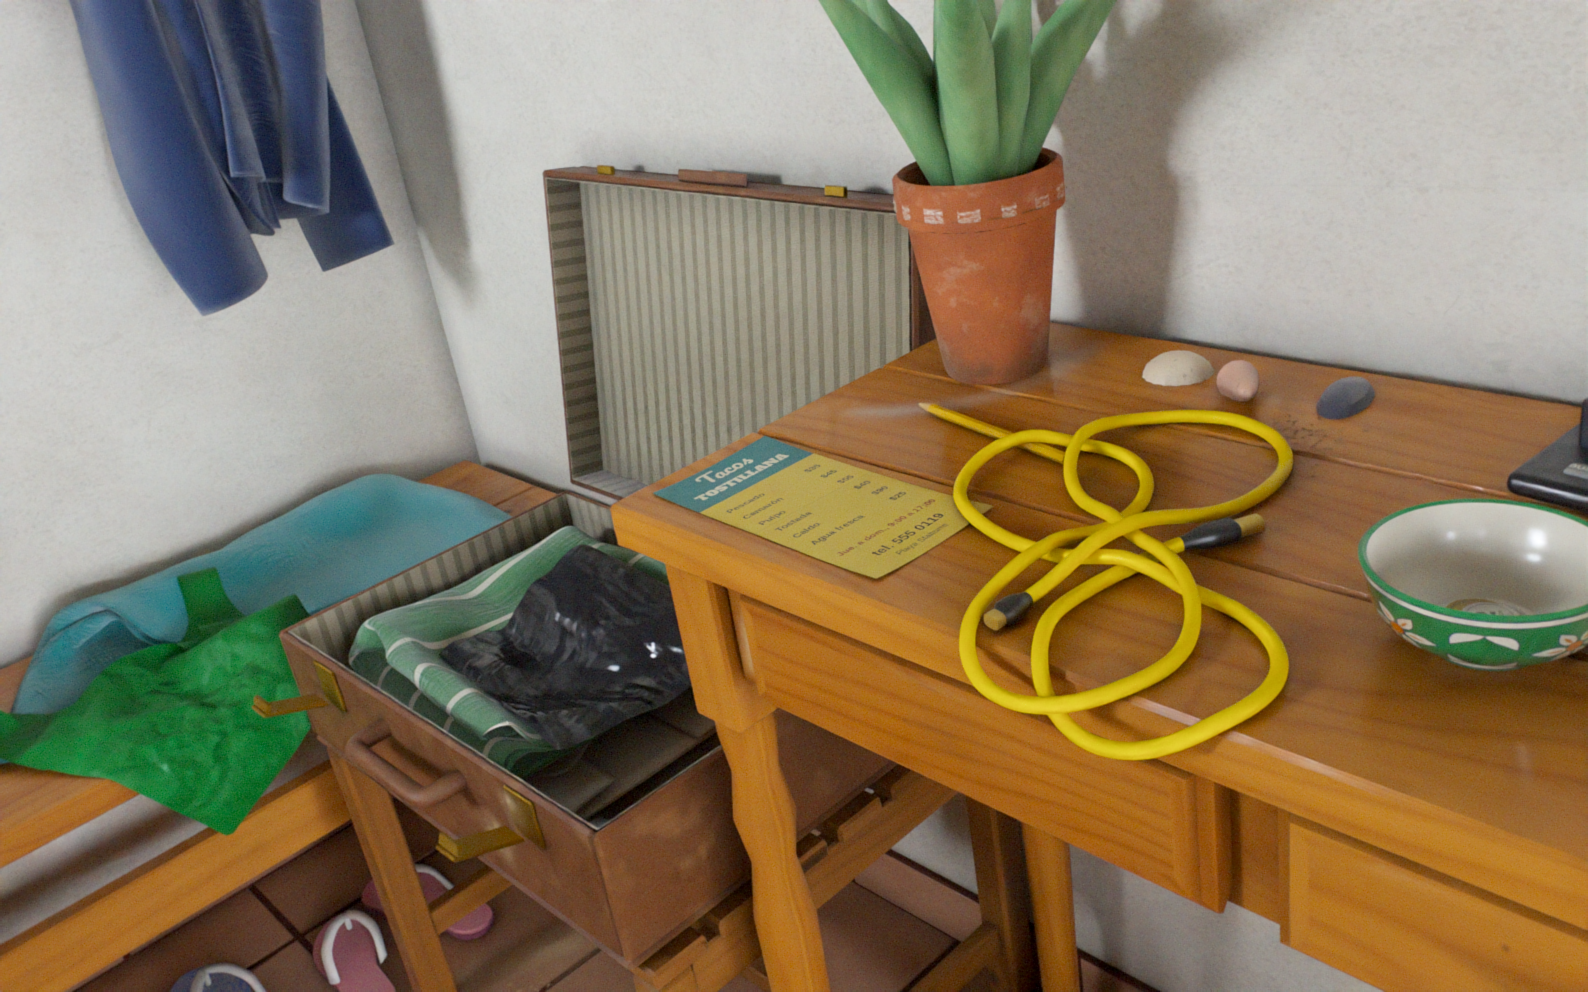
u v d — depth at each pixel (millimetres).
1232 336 1027
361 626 1383
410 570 1473
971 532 807
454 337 1911
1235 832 670
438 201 1792
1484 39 823
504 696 1285
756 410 1401
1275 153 945
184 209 1510
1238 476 822
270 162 1614
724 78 1310
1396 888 587
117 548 1673
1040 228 958
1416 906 583
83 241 1578
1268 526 763
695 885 1106
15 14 1486
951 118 898
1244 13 922
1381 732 591
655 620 1329
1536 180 834
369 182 1653
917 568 777
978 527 800
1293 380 937
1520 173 838
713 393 1444
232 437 1744
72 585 1645
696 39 1316
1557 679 606
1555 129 815
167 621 1582
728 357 1412
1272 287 987
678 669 1295
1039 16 1035
